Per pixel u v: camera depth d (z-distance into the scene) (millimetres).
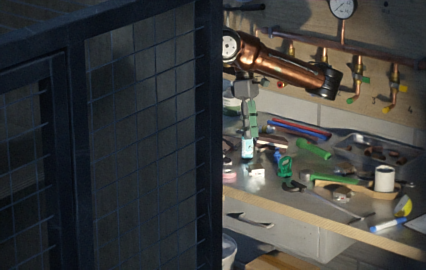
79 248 1726
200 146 1961
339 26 3882
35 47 1550
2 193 1993
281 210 3652
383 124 4059
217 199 2000
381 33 3787
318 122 4238
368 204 3637
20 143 2178
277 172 3836
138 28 1978
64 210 1680
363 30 3827
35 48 1550
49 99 1609
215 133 1947
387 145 4023
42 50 1562
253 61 3429
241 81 3780
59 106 1619
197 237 2035
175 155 2017
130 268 2187
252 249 4649
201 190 1979
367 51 3789
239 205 3796
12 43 1514
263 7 3897
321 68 3543
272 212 3714
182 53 1931
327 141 4117
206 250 2030
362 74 3840
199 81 1916
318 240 3630
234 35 3391
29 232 2349
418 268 4158
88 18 1621
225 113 4338
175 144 2009
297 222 3660
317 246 3639
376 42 3810
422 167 3904
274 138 4001
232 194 3765
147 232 2125
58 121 1624
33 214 2323
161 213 1898
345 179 3752
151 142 2045
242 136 3933
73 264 1726
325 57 3905
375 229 3455
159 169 2053
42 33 1554
